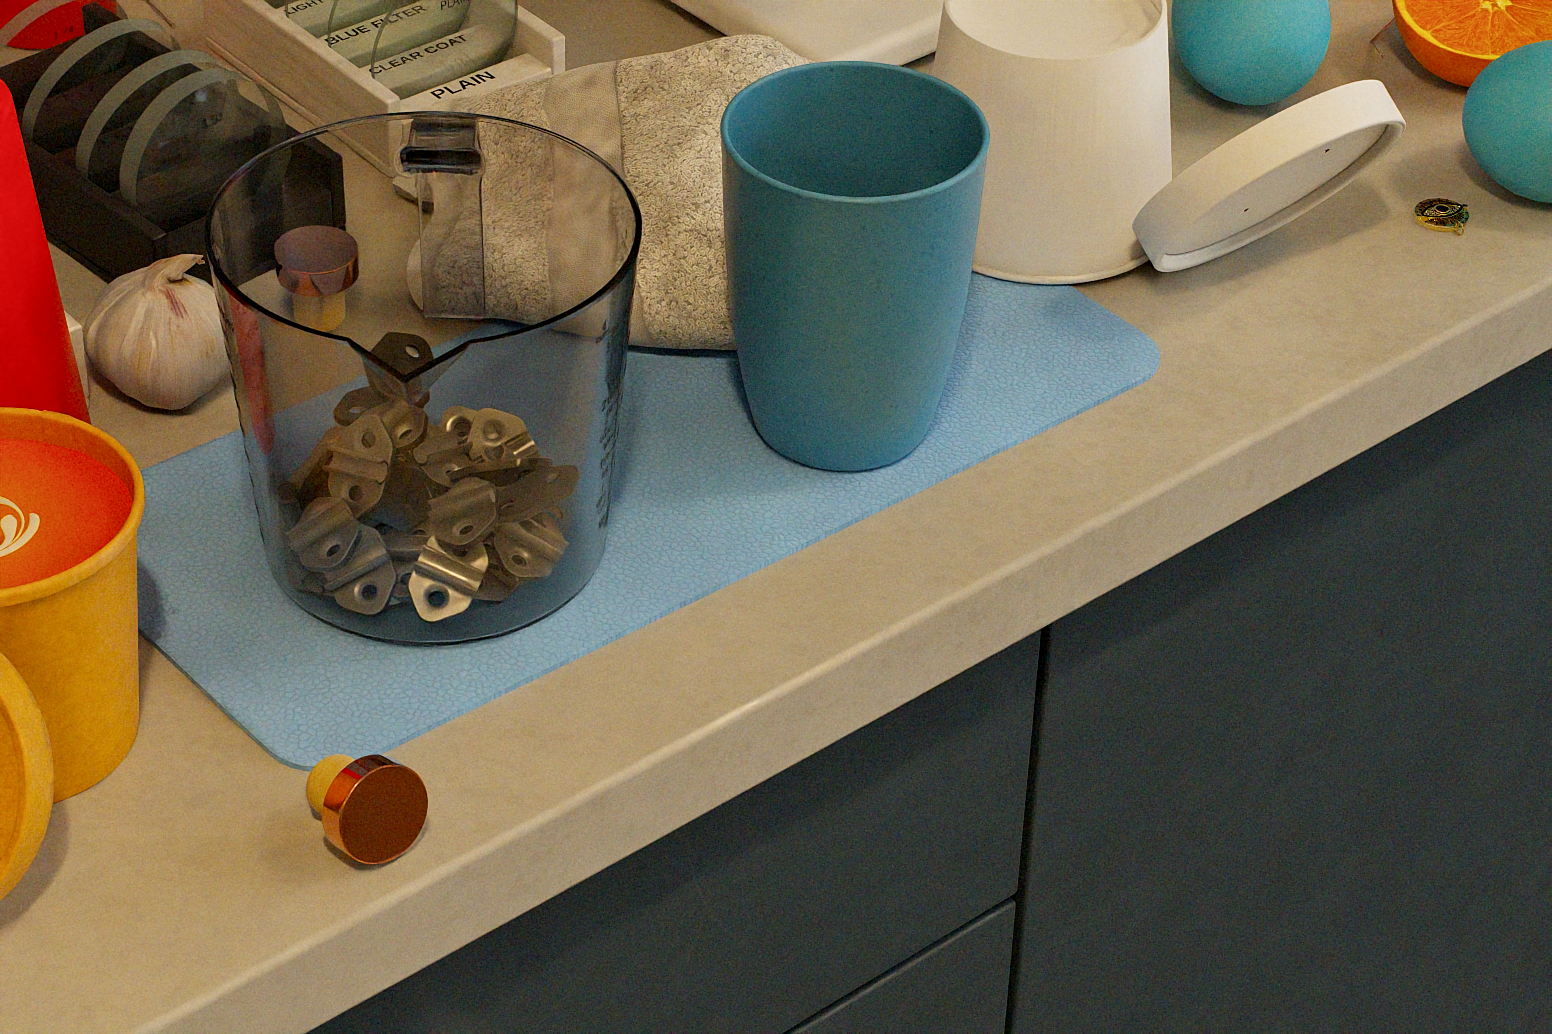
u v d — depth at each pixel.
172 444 1.193
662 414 1.211
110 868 1.030
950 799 1.235
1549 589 1.459
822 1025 1.250
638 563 1.146
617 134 1.255
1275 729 1.364
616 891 1.131
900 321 1.139
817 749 1.129
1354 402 1.245
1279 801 1.393
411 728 1.079
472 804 1.056
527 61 1.355
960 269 1.146
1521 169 1.309
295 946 1.008
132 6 1.423
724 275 1.217
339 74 1.324
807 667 1.111
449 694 1.092
